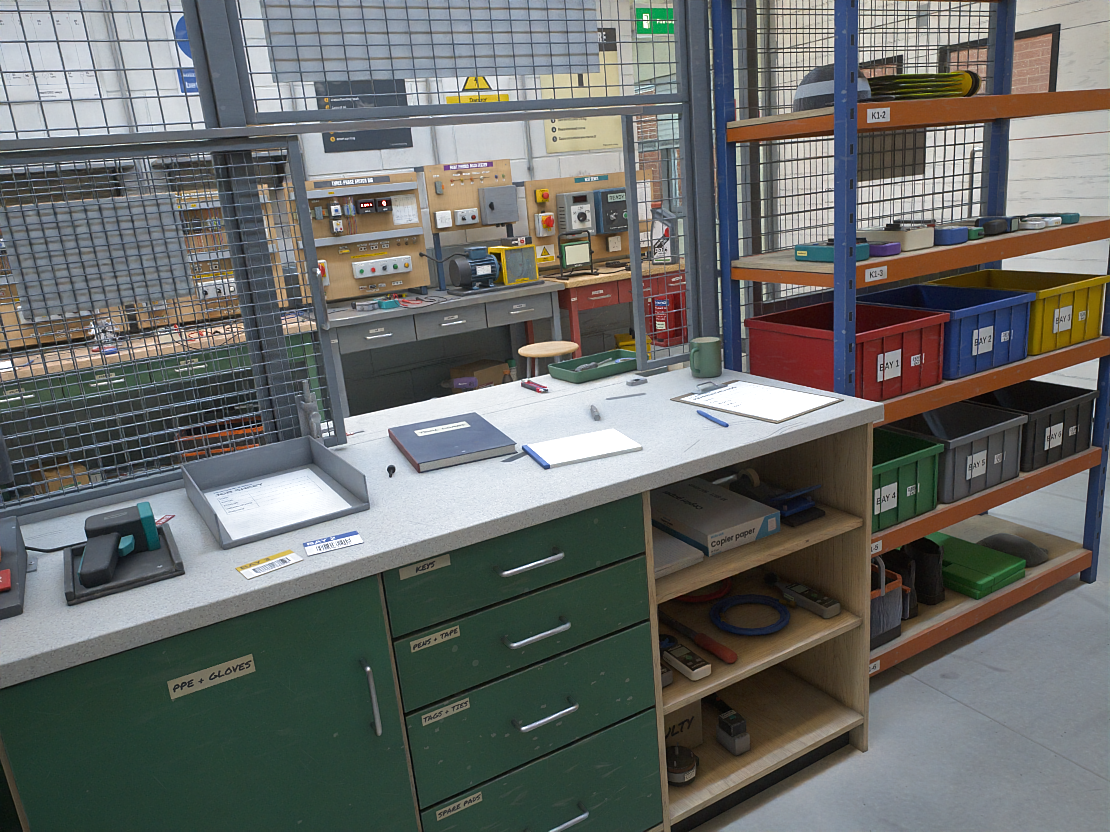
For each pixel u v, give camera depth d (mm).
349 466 1586
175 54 4096
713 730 2122
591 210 5038
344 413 4212
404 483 1654
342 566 1323
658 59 6814
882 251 2112
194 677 1253
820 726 2100
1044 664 2442
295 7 1740
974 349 2313
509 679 1559
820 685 2239
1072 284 2479
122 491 1701
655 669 1738
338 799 1412
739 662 1922
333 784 1402
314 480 1706
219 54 1655
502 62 1982
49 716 1165
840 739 2168
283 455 1784
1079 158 4156
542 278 4946
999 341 2368
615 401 2099
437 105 1902
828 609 2057
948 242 2219
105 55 3961
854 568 2042
